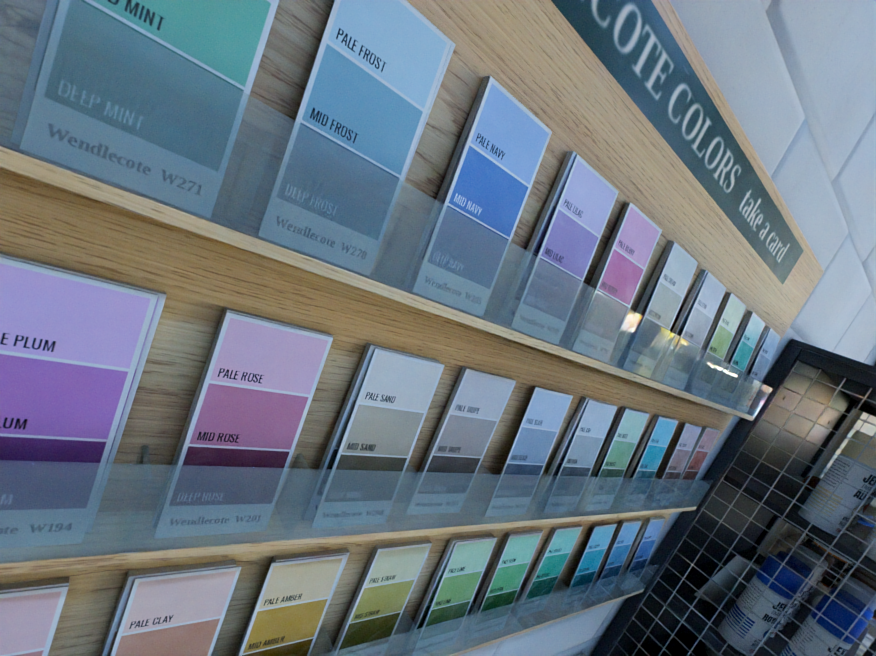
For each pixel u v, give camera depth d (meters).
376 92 0.249
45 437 0.227
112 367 0.235
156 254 0.236
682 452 0.746
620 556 0.785
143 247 0.232
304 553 0.384
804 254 0.716
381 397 0.344
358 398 0.332
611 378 0.546
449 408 0.397
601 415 0.551
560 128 0.347
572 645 0.956
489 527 0.464
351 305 0.311
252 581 0.367
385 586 0.453
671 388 0.565
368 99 0.247
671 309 0.525
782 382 0.899
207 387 0.266
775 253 0.653
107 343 0.231
